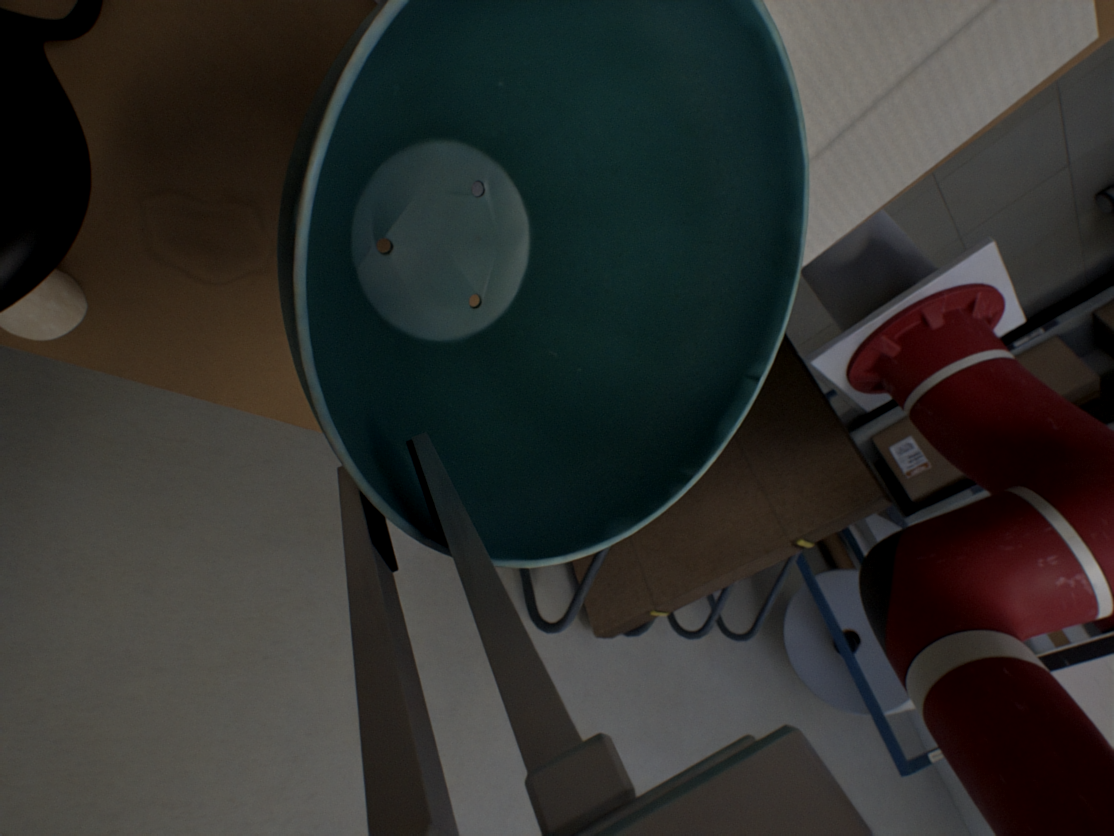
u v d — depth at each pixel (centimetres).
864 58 31.9
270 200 31.1
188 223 31.1
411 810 10.4
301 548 90.1
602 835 7.9
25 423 72.9
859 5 29.6
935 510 220.3
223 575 79.7
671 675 140.4
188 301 34.9
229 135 28.0
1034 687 43.0
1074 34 33.7
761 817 7.8
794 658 164.7
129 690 65.6
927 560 56.0
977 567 53.9
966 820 222.3
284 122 28.1
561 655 117.6
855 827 7.6
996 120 37.8
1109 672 55.3
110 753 61.5
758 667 173.8
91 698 62.9
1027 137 153.5
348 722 80.6
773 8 28.8
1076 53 34.8
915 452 236.1
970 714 43.5
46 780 57.1
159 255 32.2
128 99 25.9
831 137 35.6
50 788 57.0
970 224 176.0
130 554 73.1
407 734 11.3
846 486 94.2
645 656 137.3
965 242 182.2
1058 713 41.0
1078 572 51.0
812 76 32.1
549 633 107.2
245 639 77.1
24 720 58.3
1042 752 38.8
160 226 30.9
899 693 145.2
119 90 25.5
